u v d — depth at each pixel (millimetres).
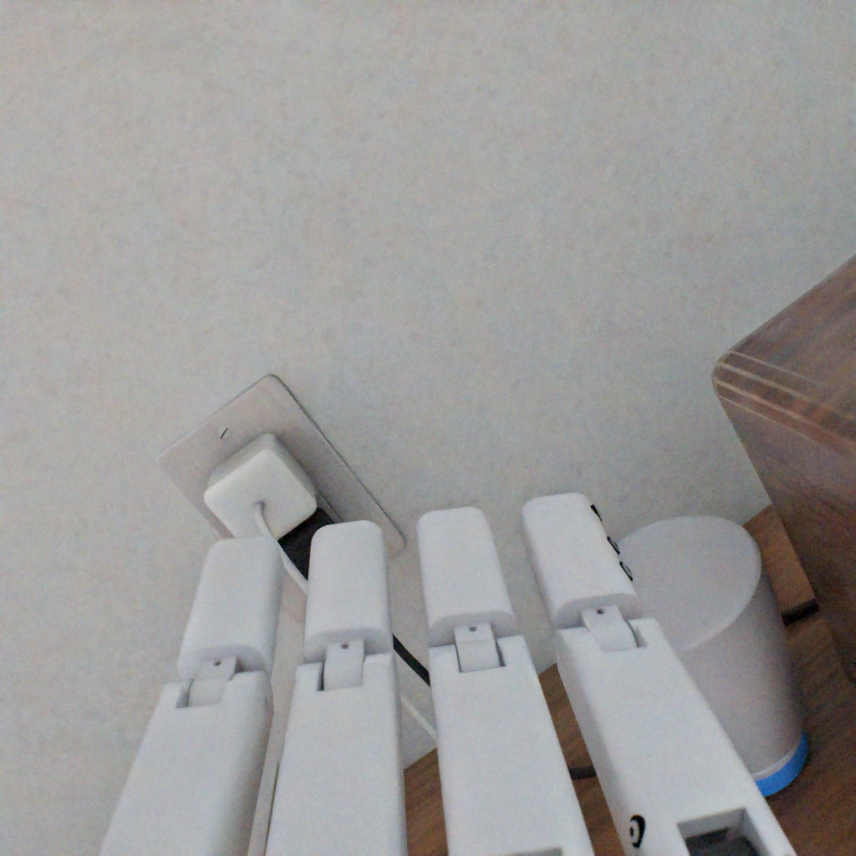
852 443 149
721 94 335
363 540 126
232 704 96
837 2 331
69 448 327
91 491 335
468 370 351
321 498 348
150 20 285
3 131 286
